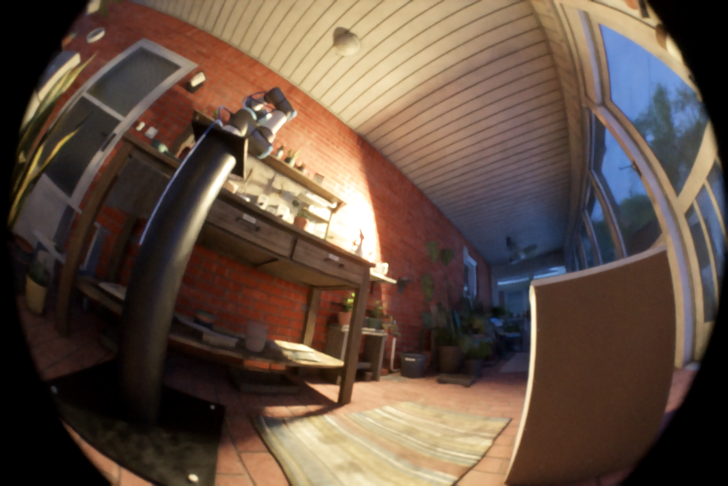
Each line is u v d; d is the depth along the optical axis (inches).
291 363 31.93
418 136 94.28
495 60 50.92
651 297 5.24
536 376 12.12
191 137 41.07
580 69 27.42
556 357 11.63
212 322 27.37
